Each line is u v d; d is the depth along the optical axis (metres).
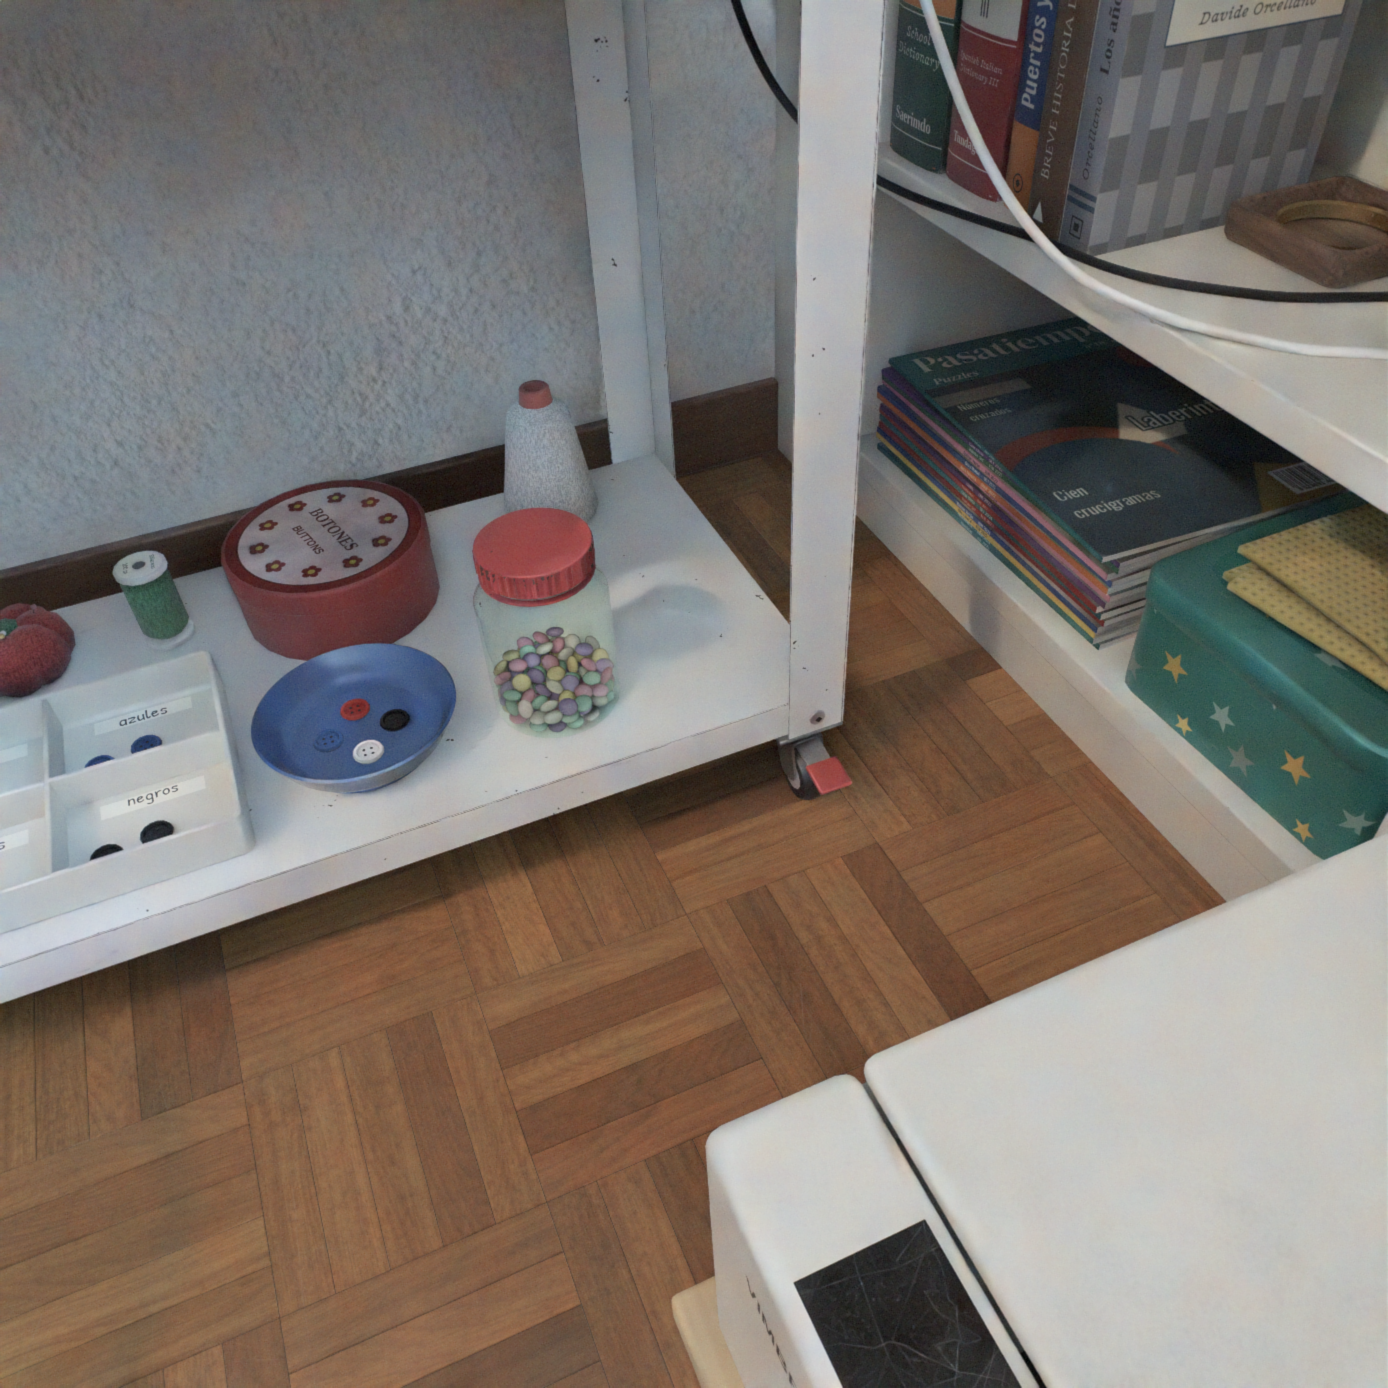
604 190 0.769
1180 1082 0.342
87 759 0.682
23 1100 0.628
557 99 0.819
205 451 0.874
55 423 0.819
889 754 0.789
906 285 0.875
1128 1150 0.328
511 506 0.809
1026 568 0.783
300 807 0.653
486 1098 0.618
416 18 0.754
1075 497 0.741
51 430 0.821
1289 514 0.700
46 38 0.684
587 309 0.926
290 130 0.765
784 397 1.029
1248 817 0.641
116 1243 0.570
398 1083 0.626
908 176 0.750
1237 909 0.386
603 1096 0.616
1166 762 0.686
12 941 0.594
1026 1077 0.345
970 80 0.688
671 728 0.687
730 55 0.848
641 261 0.810
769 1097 0.612
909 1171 0.329
